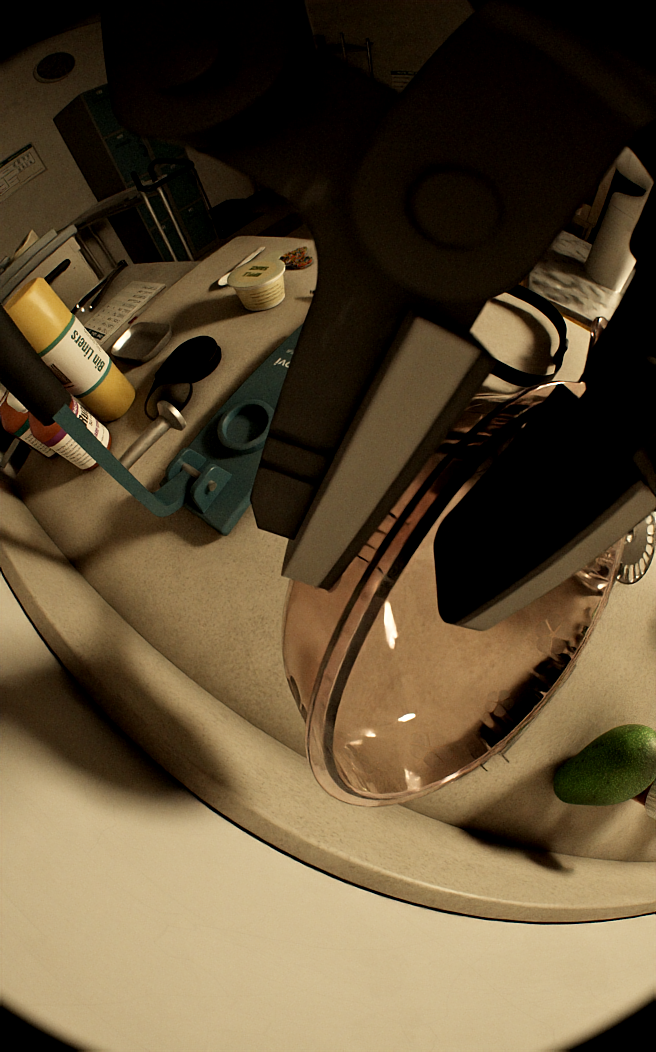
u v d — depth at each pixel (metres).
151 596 0.275
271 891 0.090
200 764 0.144
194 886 0.075
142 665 0.213
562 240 0.421
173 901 0.062
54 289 0.599
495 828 0.180
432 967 0.051
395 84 0.872
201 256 2.018
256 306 0.359
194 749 0.155
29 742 0.091
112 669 0.178
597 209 0.925
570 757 0.189
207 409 0.327
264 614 0.259
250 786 0.148
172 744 0.147
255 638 0.254
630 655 0.205
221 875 0.089
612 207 0.221
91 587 0.280
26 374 0.097
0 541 0.201
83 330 0.241
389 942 0.069
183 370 0.330
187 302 0.403
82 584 0.269
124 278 0.587
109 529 0.301
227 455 0.287
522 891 0.099
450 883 0.108
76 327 0.229
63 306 0.205
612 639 0.213
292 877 0.105
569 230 1.498
